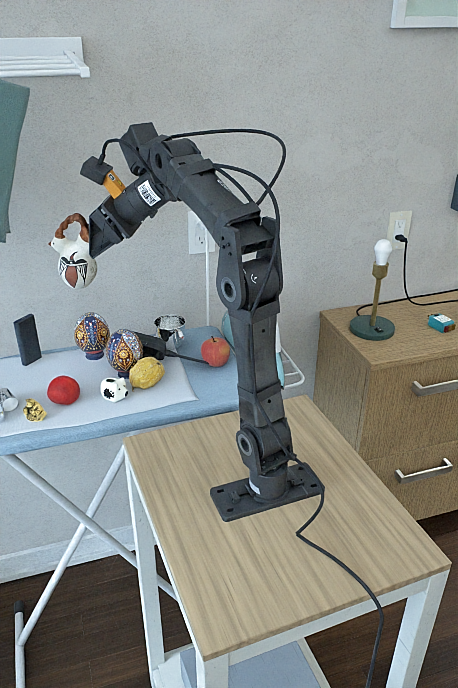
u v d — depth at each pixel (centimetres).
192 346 142.7
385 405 161.6
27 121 128.1
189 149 94.1
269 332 90.4
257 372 91.9
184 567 89.6
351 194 161.7
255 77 138.5
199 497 102.0
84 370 133.3
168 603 182.1
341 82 145.5
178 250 153.8
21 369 133.4
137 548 127.3
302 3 133.7
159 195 100.7
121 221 103.8
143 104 133.7
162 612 179.5
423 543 93.8
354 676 163.0
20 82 124.0
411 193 167.5
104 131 133.9
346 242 168.8
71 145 133.2
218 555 91.5
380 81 148.5
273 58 137.6
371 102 150.5
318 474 107.0
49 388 120.0
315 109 146.8
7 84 108.2
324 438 115.7
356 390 162.7
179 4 126.1
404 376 158.4
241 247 82.6
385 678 162.6
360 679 162.3
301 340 181.1
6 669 164.1
